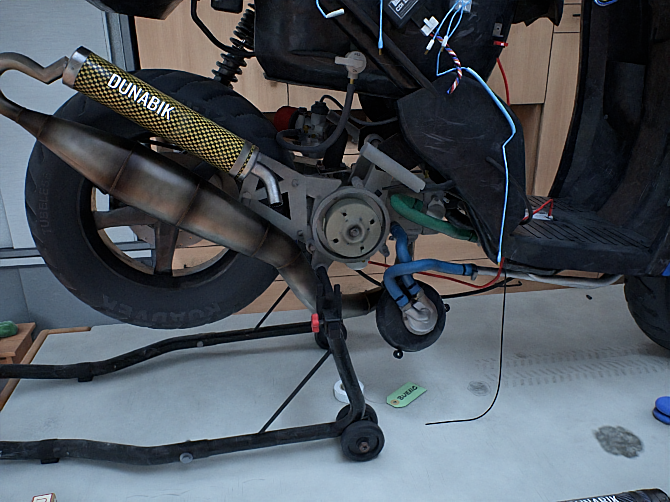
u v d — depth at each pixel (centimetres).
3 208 205.0
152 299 107.1
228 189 114.4
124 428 114.8
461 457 106.1
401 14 83.2
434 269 105.2
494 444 109.3
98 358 139.3
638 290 126.3
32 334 223.5
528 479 100.8
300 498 97.3
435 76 94.0
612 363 134.8
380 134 115.7
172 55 192.5
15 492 99.3
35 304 217.4
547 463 104.4
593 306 161.9
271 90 201.3
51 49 187.6
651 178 115.4
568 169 138.4
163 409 120.4
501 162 95.0
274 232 96.2
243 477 102.0
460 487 99.3
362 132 115.0
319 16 87.1
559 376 130.1
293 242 98.3
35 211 97.3
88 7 184.9
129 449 102.1
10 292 216.2
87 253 102.7
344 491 98.7
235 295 108.0
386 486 99.7
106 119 93.7
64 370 128.1
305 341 145.7
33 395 125.6
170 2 89.3
